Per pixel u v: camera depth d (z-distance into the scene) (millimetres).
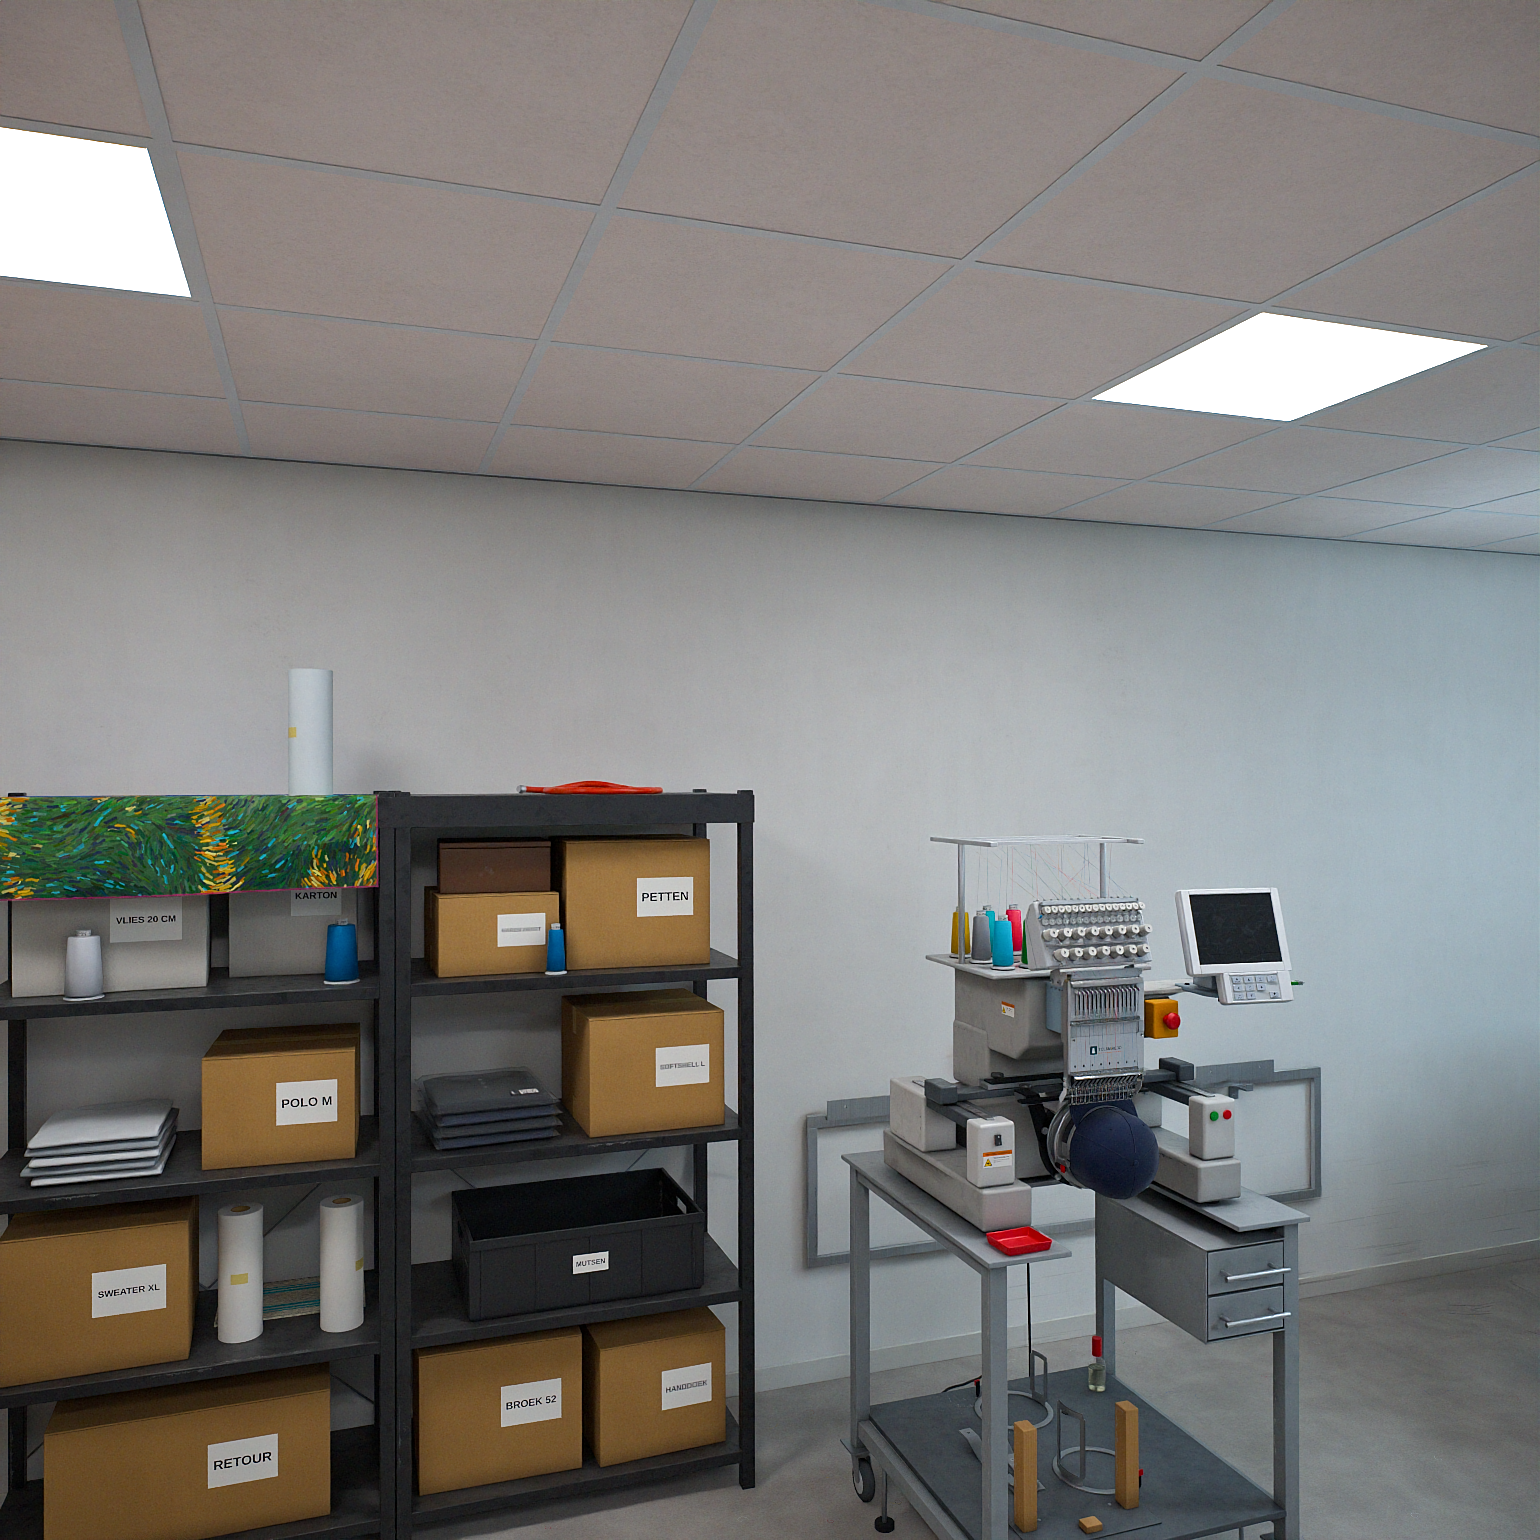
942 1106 2860
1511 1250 4768
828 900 3869
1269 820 4420
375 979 3069
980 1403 3266
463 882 3171
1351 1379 3846
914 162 1735
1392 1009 4598
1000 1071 3075
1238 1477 2924
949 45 1458
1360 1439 3497
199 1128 3284
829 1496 3226
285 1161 2965
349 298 2218
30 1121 3156
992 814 4058
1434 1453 3424
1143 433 3101
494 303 2243
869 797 3916
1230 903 2958
